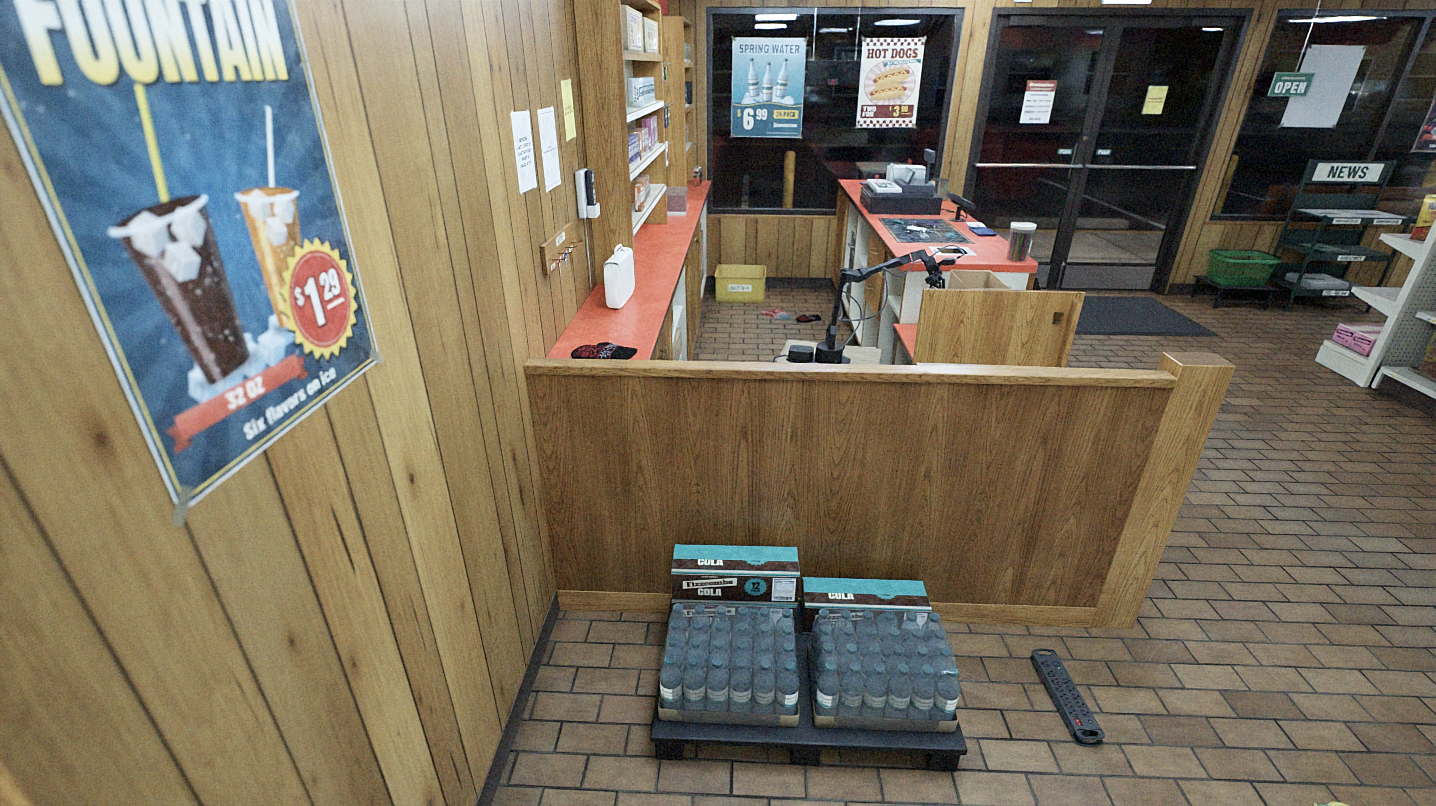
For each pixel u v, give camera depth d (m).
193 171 0.766
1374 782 1.805
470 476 1.578
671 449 2.055
